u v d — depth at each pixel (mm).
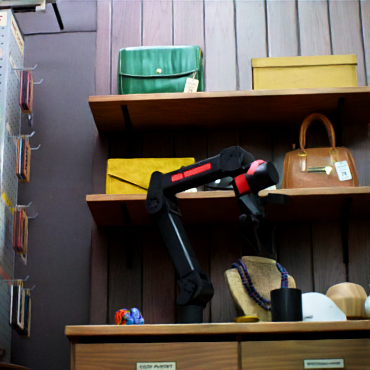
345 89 3050
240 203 2765
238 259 2929
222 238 3173
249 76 3351
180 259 2808
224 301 3104
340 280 3087
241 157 2788
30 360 3102
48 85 3415
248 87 3338
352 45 3349
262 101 3109
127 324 2744
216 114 3199
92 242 3215
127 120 3233
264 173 2731
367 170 3196
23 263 3211
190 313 2738
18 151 3026
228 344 2609
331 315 2805
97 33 3468
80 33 3470
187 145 3292
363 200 2988
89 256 3196
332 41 3362
